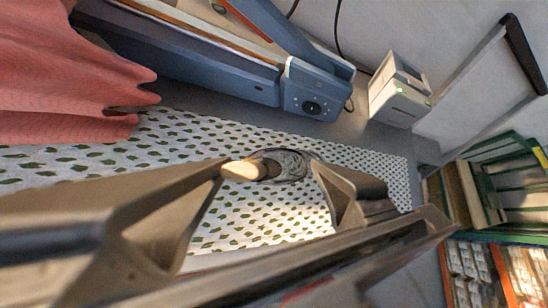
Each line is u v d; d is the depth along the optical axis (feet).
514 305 2.659
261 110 0.737
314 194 0.711
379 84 1.119
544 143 3.930
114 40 0.439
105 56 0.377
